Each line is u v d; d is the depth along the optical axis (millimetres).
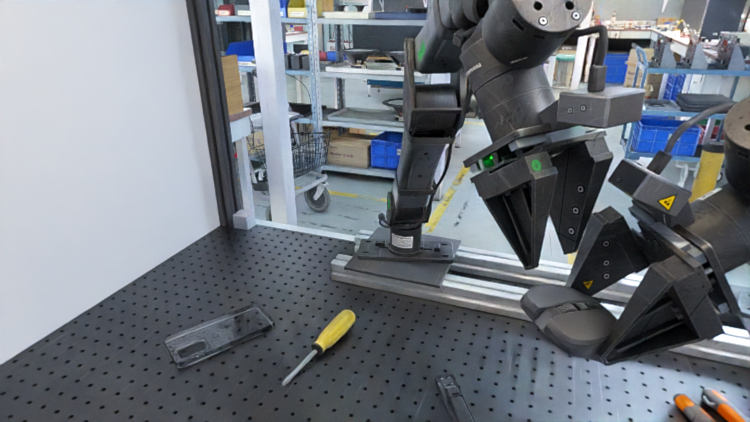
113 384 707
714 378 722
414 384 704
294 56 3510
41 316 796
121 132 887
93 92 824
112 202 890
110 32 839
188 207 1078
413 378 715
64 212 806
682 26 6463
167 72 968
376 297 907
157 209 994
